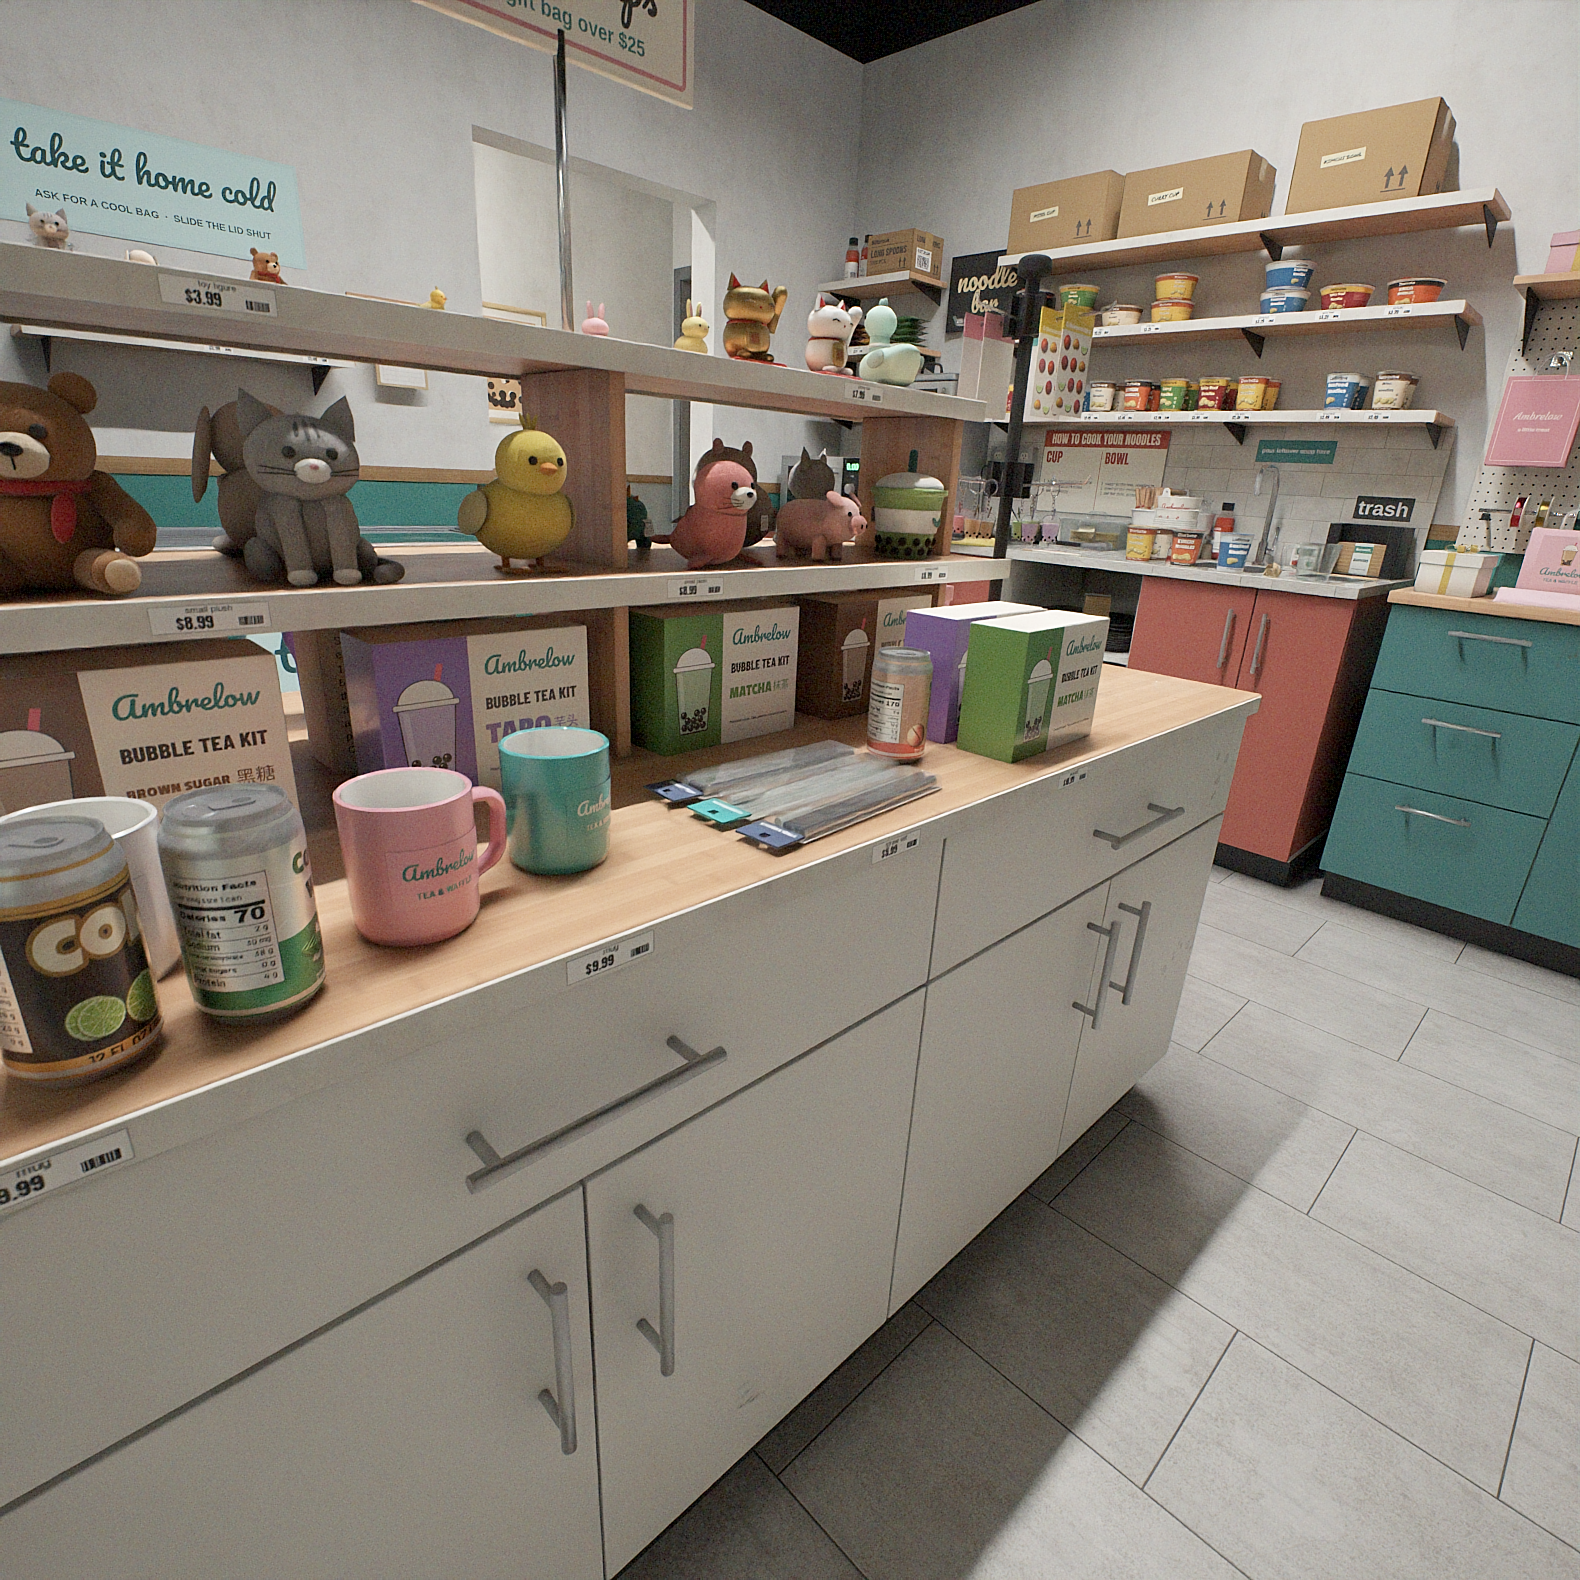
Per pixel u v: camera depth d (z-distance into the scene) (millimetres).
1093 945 1232
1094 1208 1411
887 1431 1061
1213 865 2764
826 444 4148
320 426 625
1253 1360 1171
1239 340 2901
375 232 2616
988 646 971
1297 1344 1196
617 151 3058
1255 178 2612
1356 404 2600
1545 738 2088
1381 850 2392
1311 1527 978
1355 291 2490
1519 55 2279
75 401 543
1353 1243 1366
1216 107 2802
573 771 633
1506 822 2178
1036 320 1325
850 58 3626
